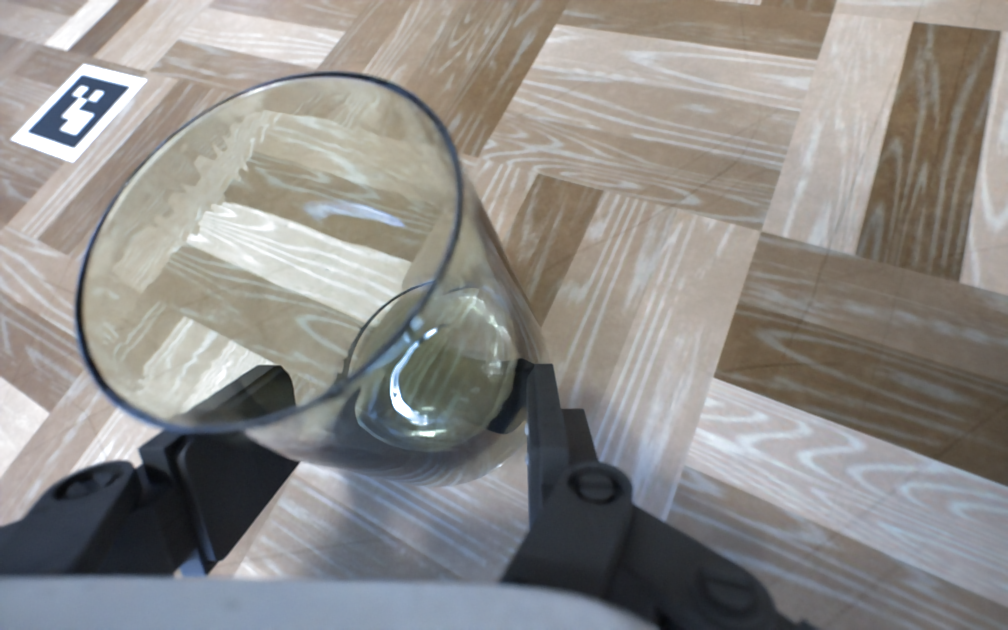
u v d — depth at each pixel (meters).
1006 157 0.139
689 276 0.143
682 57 0.180
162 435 0.082
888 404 0.119
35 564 0.057
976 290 0.126
